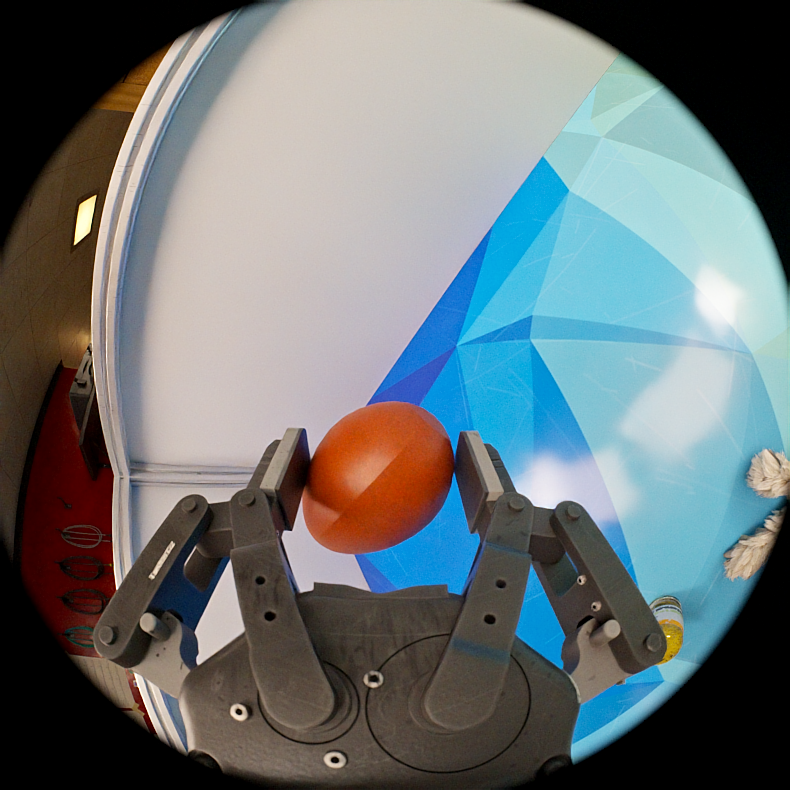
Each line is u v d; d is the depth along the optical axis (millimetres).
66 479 739
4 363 418
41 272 576
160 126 146
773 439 123
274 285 402
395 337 594
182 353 398
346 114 254
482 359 485
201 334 395
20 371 552
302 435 112
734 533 146
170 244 278
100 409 329
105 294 243
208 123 192
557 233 381
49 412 816
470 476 100
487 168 383
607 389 324
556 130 343
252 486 88
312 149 277
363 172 329
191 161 217
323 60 182
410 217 411
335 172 314
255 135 232
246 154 246
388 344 600
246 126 218
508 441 434
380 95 245
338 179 324
